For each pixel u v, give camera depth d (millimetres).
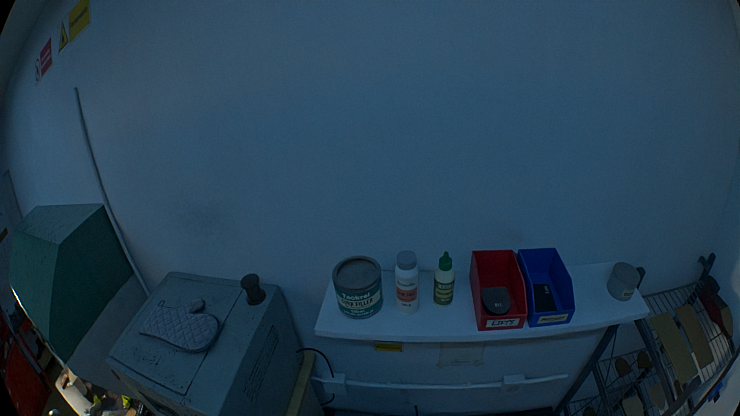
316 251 747
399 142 590
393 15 479
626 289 518
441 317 603
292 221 714
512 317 532
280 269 796
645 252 623
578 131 521
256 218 725
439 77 521
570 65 466
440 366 916
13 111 684
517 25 453
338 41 512
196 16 503
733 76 304
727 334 322
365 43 509
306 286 813
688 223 555
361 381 1011
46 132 706
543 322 532
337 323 615
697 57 354
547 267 656
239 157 651
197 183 701
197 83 576
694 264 612
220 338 628
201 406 469
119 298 840
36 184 886
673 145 477
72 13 468
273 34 516
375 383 998
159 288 778
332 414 1110
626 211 580
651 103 453
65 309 564
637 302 517
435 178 616
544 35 451
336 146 611
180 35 524
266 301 734
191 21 508
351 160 621
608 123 499
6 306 1110
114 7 482
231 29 515
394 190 641
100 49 539
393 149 599
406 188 635
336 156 621
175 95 593
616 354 840
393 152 602
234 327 659
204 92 584
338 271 640
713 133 419
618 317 502
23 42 445
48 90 610
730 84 325
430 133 574
